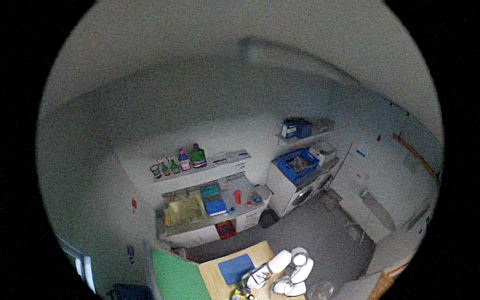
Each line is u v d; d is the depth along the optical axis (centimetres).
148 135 107.5
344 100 174.5
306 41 26.4
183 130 123.1
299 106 175.3
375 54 11.9
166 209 139.6
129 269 40.8
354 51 18.1
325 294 65.0
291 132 169.1
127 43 15.2
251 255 99.8
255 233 196.5
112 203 67.3
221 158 152.7
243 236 191.9
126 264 41.9
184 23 16.4
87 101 46.6
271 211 226.3
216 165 139.6
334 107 200.1
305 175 175.5
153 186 138.7
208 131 136.4
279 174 192.4
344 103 176.5
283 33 24.1
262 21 18.0
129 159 107.3
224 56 86.1
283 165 179.6
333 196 235.6
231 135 152.0
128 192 103.7
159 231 136.9
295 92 158.2
